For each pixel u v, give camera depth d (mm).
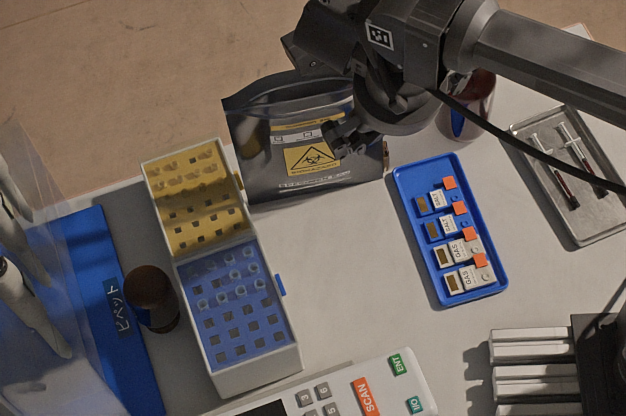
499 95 1218
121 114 2164
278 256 1145
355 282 1126
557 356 1049
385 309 1110
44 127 2162
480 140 1193
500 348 1051
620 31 2179
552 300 1103
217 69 2199
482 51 706
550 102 1210
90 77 2210
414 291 1117
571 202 1143
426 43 712
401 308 1109
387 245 1142
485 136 1195
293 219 1163
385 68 779
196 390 1083
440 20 706
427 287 1118
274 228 1160
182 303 1127
